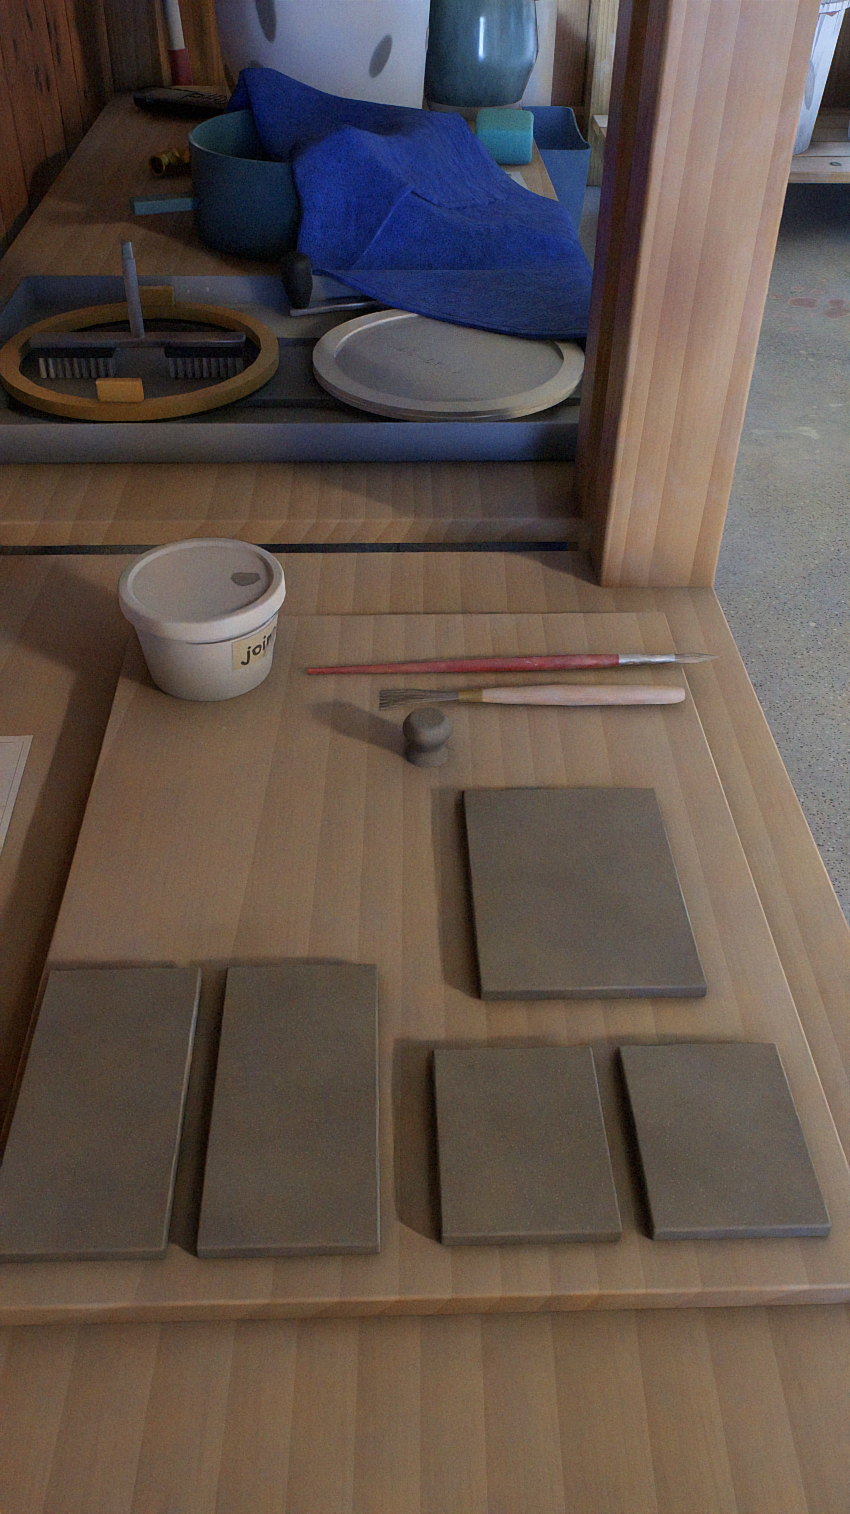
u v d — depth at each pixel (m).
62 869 0.567
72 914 0.529
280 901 0.536
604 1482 0.371
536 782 0.598
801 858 0.577
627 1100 0.454
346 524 0.818
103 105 1.767
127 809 0.580
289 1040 0.471
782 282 2.052
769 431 1.618
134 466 0.872
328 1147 0.436
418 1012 0.491
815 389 1.722
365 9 1.390
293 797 0.588
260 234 1.187
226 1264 0.410
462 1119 0.445
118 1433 0.381
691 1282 0.407
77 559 0.775
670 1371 0.397
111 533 0.817
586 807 0.574
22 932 0.537
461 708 0.642
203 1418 0.384
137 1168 0.429
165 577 0.636
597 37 2.302
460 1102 0.451
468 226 1.151
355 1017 0.480
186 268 1.187
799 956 0.531
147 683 0.656
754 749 0.638
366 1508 0.365
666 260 0.634
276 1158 0.432
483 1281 0.406
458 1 1.542
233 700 0.645
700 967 0.501
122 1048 0.467
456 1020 0.488
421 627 0.699
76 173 1.430
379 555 0.782
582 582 0.760
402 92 1.480
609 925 0.518
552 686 0.641
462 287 1.072
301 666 0.669
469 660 0.664
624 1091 0.460
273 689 0.653
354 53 1.416
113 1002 0.484
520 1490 0.369
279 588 0.627
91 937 0.519
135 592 0.625
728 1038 0.483
